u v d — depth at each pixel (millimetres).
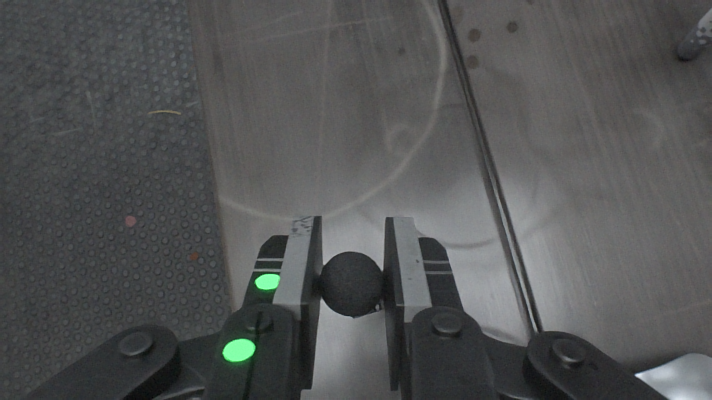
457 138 243
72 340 1240
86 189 1319
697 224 218
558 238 226
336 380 229
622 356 212
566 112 237
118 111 1351
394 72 255
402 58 256
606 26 242
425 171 242
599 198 227
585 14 245
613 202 225
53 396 70
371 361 229
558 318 219
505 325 223
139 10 1407
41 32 1446
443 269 108
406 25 260
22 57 1439
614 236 222
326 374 231
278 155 256
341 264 108
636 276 218
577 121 235
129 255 1261
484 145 246
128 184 1302
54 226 1312
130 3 1417
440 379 74
